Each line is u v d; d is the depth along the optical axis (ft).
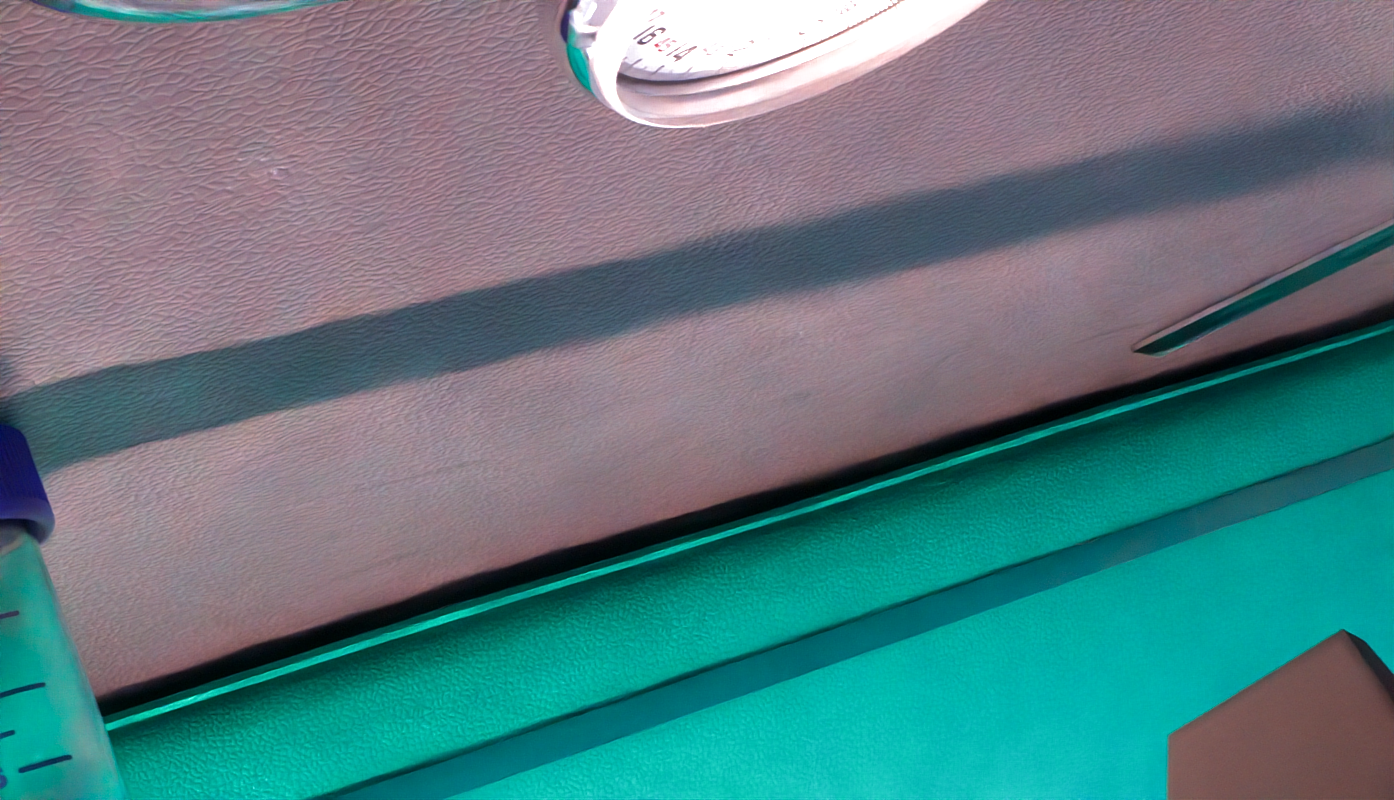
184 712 1.612
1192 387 1.978
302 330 1.058
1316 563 2.000
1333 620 2.033
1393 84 1.347
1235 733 0.362
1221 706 0.366
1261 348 2.057
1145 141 1.276
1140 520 1.917
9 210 0.809
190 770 1.596
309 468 1.278
